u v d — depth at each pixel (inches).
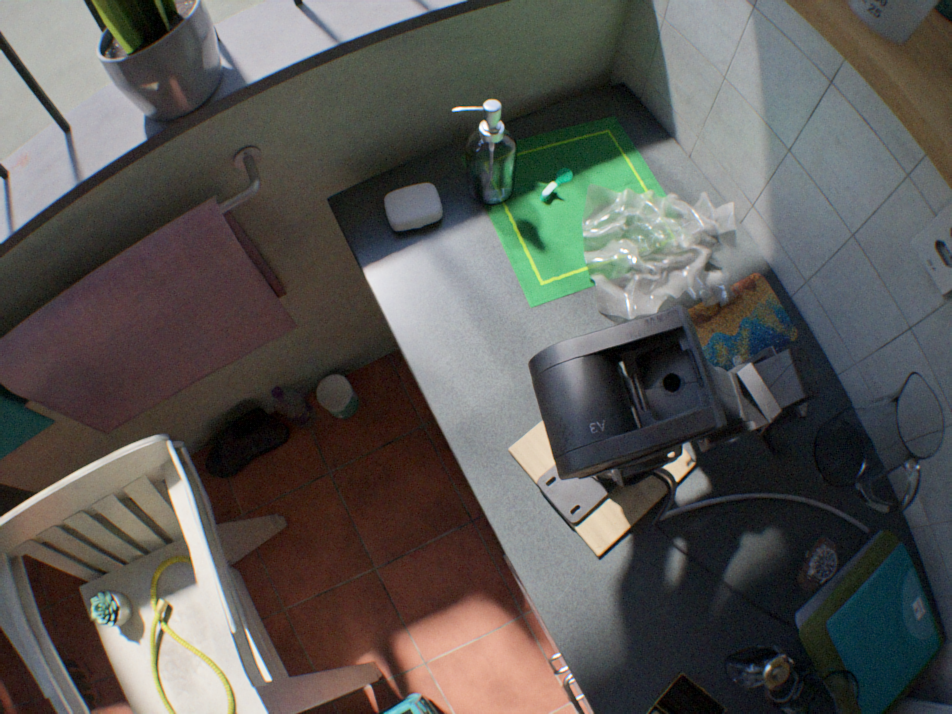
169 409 51.92
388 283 33.22
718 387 17.66
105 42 20.79
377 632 57.66
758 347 31.28
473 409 30.77
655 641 26.52
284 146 31.44
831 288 28.44
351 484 62.89
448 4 26.46
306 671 56.23
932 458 24.07
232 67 25.64
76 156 24.54
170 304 31.95
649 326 14.97
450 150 36.15
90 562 39.68
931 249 19.47
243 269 33.23
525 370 31.35
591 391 14.79
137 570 41.78
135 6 18.69
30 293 28.61
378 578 59.57
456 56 31.31
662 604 27.14
